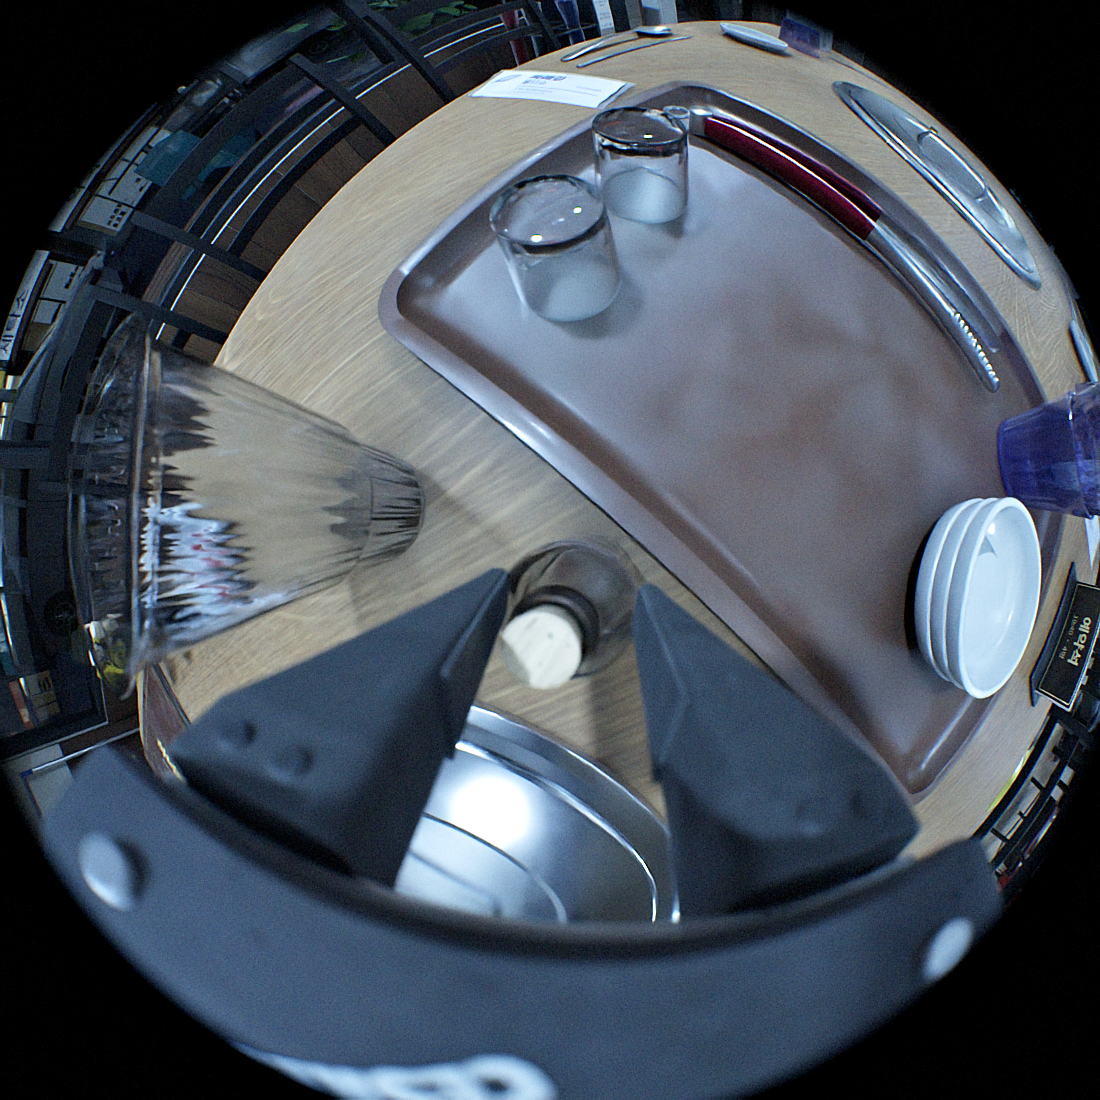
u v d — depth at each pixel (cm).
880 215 10.5
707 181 14.4
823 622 15.2
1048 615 10.1
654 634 7.6
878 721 14.5
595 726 17.9
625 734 17.6
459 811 18.3
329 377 19.7
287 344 20.3
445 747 5.8
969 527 9.7
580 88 14.5
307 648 21.0
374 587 19.7
